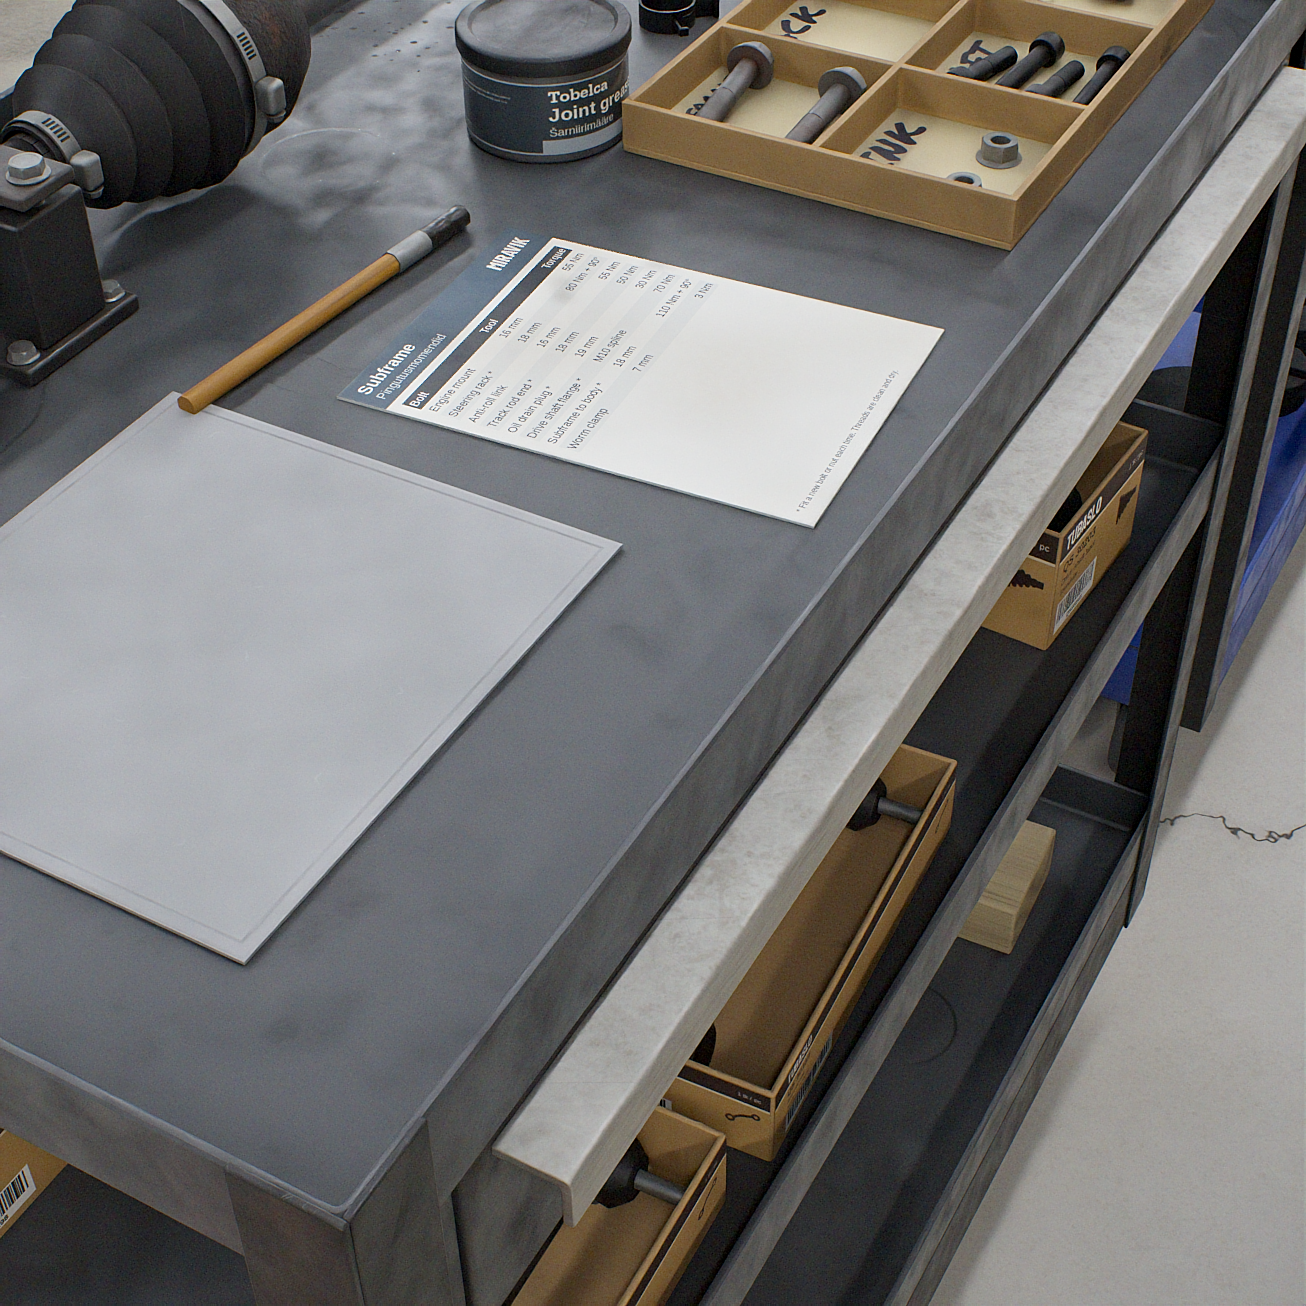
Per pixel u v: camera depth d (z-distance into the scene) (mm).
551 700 725
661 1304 902
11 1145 922
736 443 834
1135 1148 1595
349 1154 587
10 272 858
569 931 597
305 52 980
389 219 971
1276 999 1700
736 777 682
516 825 681
